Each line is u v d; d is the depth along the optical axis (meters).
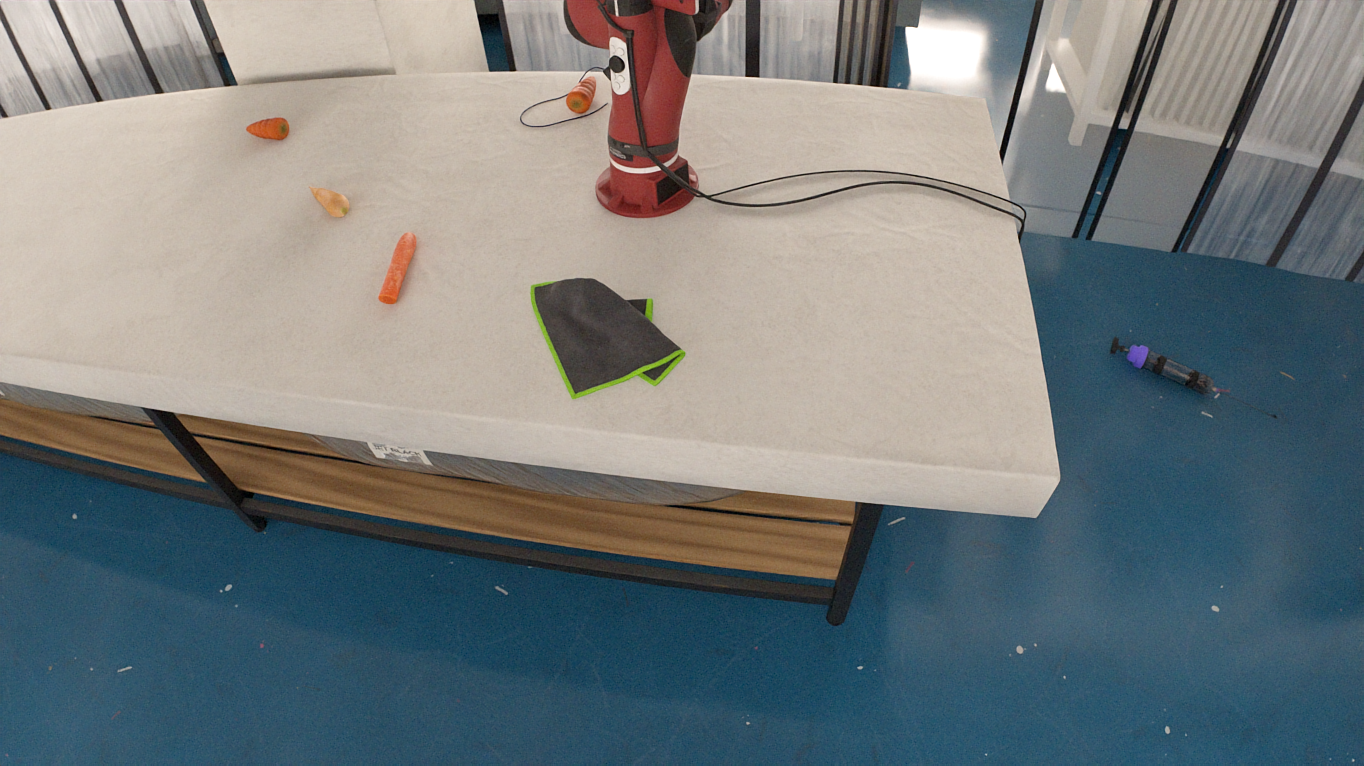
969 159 1.576
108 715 1.589
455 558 1.899
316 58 1.990
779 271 1.361
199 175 1.693
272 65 2.020
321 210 1.548
